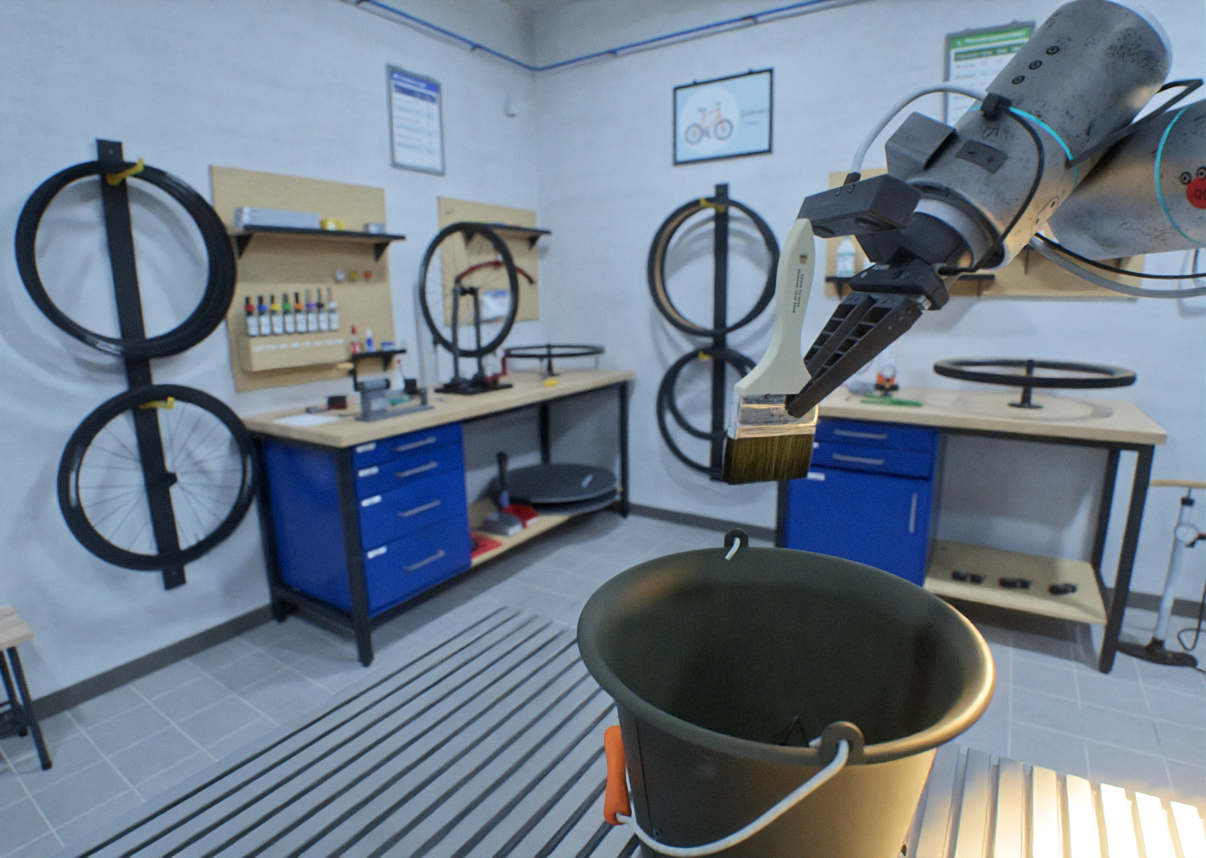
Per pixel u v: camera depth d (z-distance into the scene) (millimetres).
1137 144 401
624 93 3397
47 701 1931
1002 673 2144
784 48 2906
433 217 3166
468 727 731
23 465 1848
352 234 2591
